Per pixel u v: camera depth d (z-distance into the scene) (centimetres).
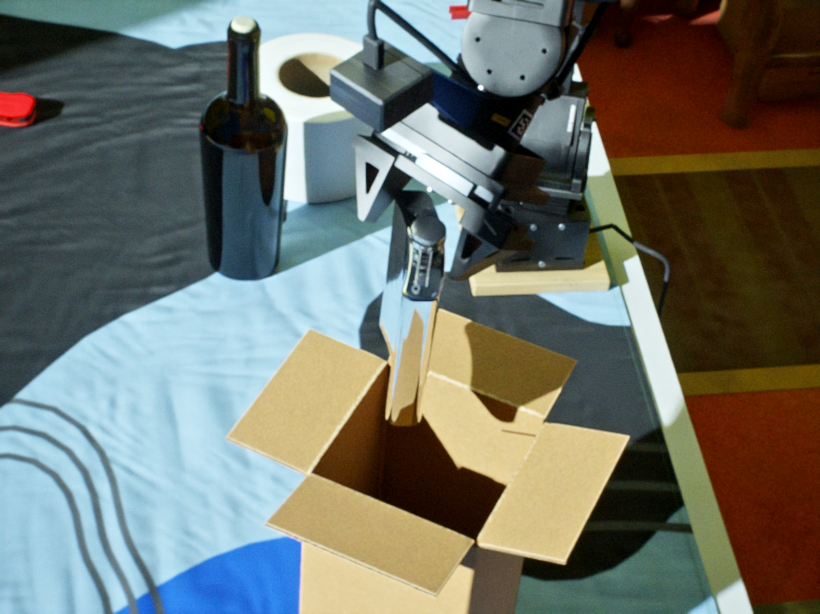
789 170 310.9
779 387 270.1
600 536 147.9
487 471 125.5
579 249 168.3
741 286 287.0
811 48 319.3
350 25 201.3
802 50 312.8
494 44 96.2
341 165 174.7
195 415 154.6
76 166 178.8
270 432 116.7
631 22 331.7
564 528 110.9
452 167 102.2
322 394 119.7
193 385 157.3
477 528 130.0
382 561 107.8
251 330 163.1
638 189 303.7
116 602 139.1
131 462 150.1
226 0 203.1
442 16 204.0
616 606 142.6
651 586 144.4
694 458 155.7
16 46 193.3
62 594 139.3
